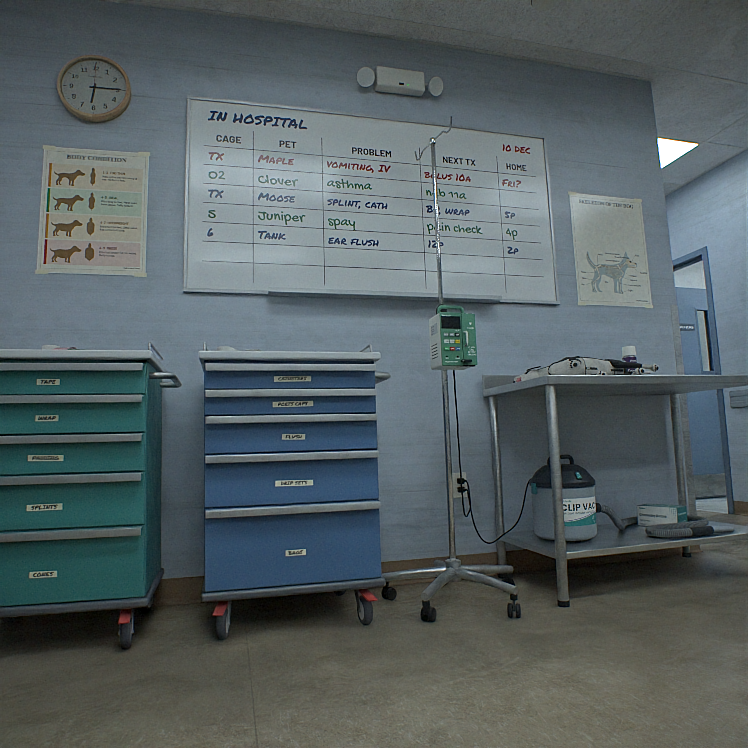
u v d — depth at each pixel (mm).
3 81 2302
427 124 2741
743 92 3252
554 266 2810
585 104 3014
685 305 5292
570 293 2837
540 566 2610
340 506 1877
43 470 1703
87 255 2299
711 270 4257
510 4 2562
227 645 1733
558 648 1618
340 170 2602
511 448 2652
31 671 1534
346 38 2714
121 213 2353
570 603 2057
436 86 2723
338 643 1729
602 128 3021
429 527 2508
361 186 2617
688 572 2426
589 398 2788
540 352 2753
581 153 2965
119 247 2334
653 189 3053
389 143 2680
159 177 2412
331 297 2508
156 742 1151
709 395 5235
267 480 1862
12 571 1647
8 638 1812
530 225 2812
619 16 2641
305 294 2444
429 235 2670
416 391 2573
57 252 2272
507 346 2713
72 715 1272
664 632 1702
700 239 4356
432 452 2556
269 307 2458
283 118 2567
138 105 2428
